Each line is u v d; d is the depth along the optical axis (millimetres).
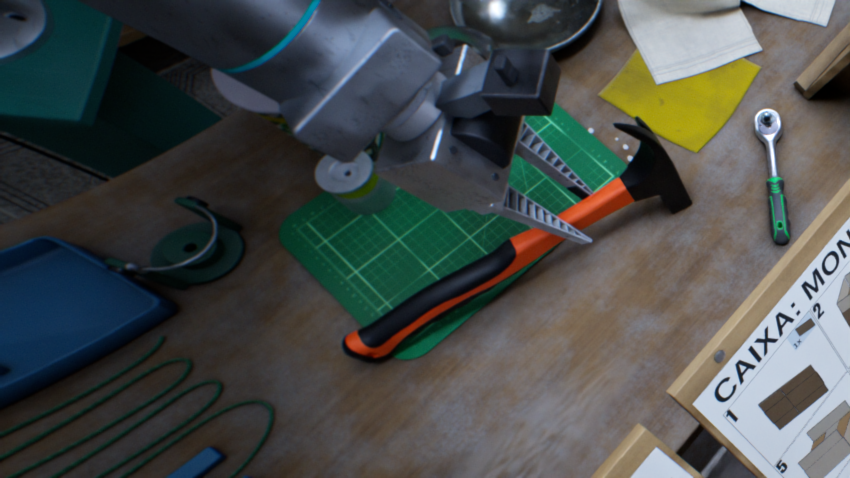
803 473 592
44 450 665
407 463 664
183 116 1039
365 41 460
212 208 751
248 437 669
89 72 882
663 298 732
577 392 693
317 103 455
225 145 778
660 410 689
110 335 683
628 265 744
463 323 715
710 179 785
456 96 519
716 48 845
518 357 704
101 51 894
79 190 1699
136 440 667
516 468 666
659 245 754
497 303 724
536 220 635
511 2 859
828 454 611
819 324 541
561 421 683
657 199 774
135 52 1834
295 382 689
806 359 544
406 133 531
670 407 691
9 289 711
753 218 769
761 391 517
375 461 664
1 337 695
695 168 789
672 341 715
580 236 688
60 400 680
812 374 556
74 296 710
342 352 701
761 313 490
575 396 692
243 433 670
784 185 786
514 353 706
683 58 839
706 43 847
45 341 694
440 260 736
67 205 746
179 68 1826
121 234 738
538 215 644
